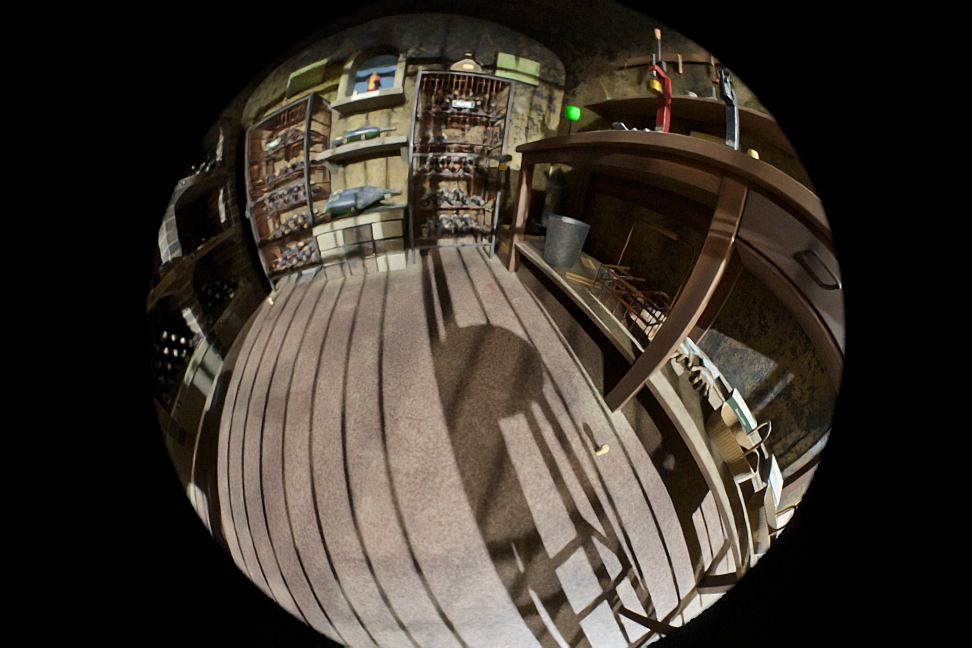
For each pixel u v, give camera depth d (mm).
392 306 986
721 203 178
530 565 257
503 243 1740
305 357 644
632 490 403
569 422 608
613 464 484
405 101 741
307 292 1026
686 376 495
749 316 369
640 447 520
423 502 376
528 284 1314
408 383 660
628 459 491
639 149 321
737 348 440
